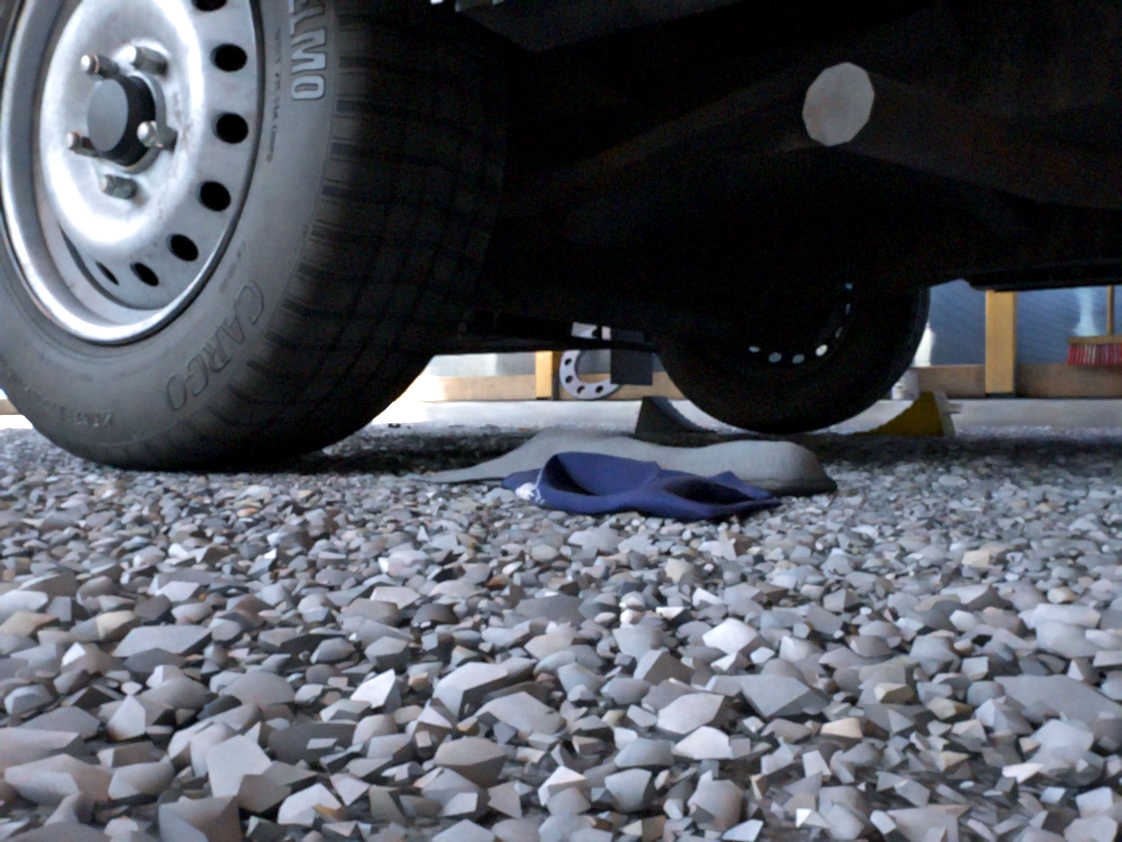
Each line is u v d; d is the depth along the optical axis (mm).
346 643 249
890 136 596
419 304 885
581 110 941
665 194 1702
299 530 494
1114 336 3622
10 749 175
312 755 187
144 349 907
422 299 884
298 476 894
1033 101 880
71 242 1068
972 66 908
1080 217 1741
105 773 170
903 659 244
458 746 174
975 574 380
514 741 206
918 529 516
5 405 7173
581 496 583
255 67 832
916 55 872
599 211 1848
